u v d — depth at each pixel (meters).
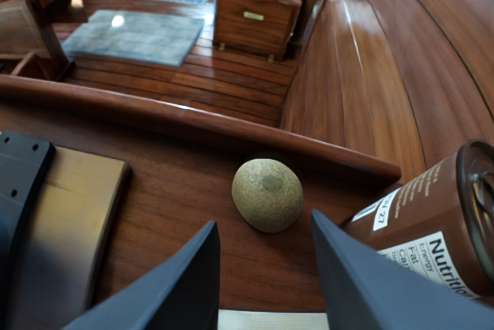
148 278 0.055
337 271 0.056
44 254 0.119
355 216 0.162
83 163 0.153
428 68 0.211
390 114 0.284
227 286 0.143
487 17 0.117
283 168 0.134
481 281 0.056
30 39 0.794
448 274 0.070
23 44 0.823
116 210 0.154
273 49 1.527
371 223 0.128
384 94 0.307
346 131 0.423
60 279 0.114
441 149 0.181
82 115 0.180
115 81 1.323
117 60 1.412
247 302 0.139
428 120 0.205
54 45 1.106
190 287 0.061
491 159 0.084
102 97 0.160
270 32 1.411
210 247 0.082
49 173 0.144
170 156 0.180
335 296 0.059
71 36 1.499
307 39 0.978
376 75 0.338
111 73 1.351
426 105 0.211
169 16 1.719
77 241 0.128
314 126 0.645
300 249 0.160
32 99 0.170
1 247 0.099
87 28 1.561
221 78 1.436
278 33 1.405
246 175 0.133
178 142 0.186
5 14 0.639
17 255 0.113
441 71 0.188
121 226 0.150
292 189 0.127
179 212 0.161
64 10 0.976
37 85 0.158
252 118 1.319
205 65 1.476
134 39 1.530
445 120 0.179
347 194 0.186
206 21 1.732
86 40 1.485
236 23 1.396
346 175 0.179
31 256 0.116
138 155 0.176
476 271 0.057
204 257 0.075
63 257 0.121
